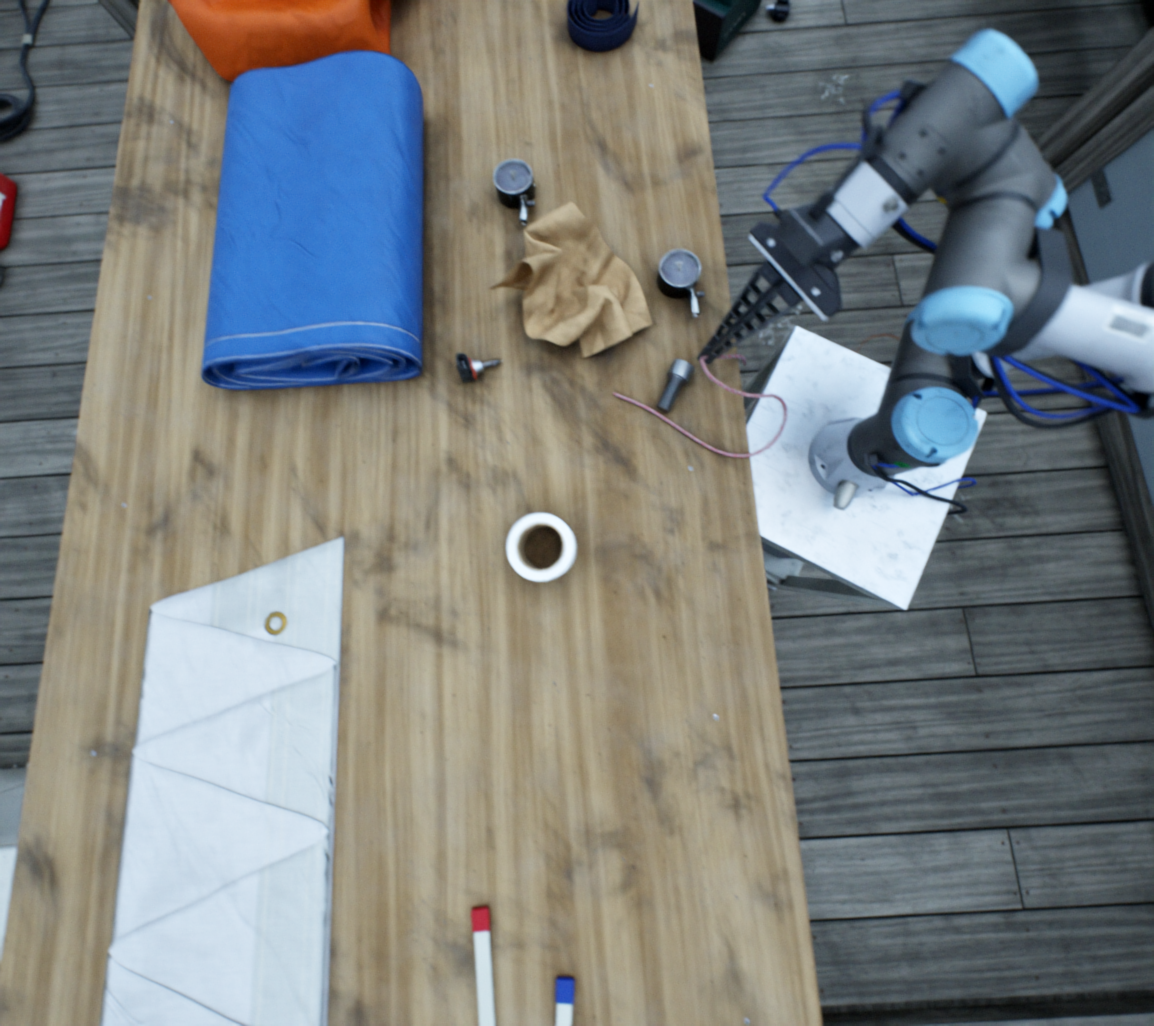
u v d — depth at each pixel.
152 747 0.530
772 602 1.296
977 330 0.356
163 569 0.571
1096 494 1.329
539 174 0.660
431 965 0.489
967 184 0.372
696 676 0.534
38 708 0.545
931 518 0.706
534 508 0.574
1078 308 0.348
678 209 0.645
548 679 0.537
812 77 1.609
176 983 0.484
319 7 0.623
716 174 1.549
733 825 0.505
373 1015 0.482
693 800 0.511
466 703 0.535
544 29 0.706
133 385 0.617
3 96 1.634
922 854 1.176
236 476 0.590
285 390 0.610
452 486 0.581
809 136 1.567
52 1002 0.491
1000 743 1.218
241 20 0.624
